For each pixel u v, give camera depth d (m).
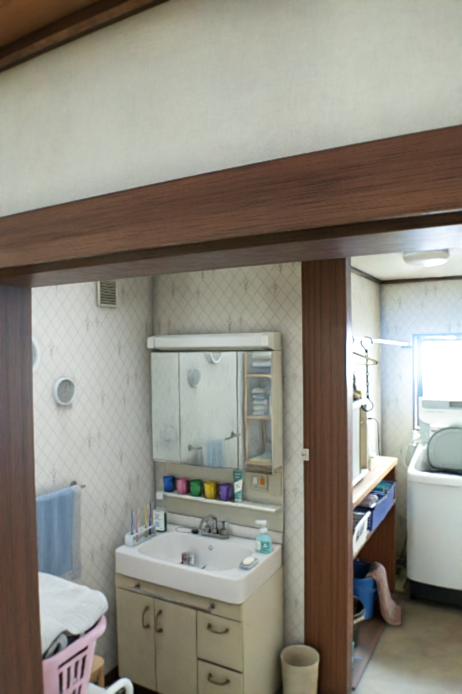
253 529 2.748
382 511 3.196
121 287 2.839
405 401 4.124
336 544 2.555
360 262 3.255
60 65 0.810
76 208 0.709
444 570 3.397
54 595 1.407
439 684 2.633
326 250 0.664
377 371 4.106
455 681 2.651
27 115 0.848
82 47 0.787
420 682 2.658
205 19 0.677
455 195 0.475
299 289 2.636
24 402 1.012
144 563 2.511
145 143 0.727
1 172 0.881
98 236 0.690
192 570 2.377
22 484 1.004
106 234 0.683
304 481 2.635
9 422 0.980
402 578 3.891
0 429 0.962
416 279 4.053
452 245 0.634
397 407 4.155
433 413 3.908
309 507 2.623
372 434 3.950
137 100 0.734
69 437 2.493
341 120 0.590
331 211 0.534
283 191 0.559
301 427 2.640
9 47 0.843
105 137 0.764
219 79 0.668
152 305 3.083
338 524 2.549
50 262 0.811
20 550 0.996
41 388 2.346
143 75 0.728
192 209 0.617
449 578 3.381
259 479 2.733
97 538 2.651
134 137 0.737
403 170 0.498
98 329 2.678
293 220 0.554
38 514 2.221
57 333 2.433
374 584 3.277
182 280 2.983
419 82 0.547
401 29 0.554
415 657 2.885
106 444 2.722
